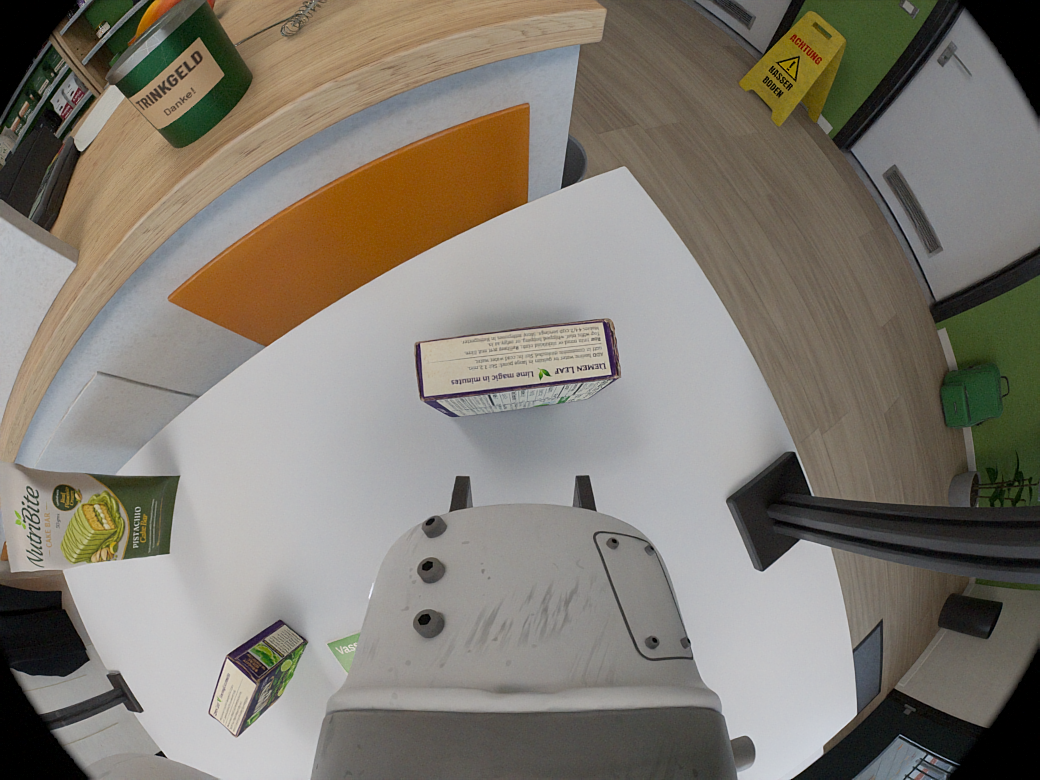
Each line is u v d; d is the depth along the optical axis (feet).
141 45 0.237
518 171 1.332
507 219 0.858
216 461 0.775
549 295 0.828
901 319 3.645
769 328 3.615
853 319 3.637
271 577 0.733
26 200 0.526
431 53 0.634
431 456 0.778
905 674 2.681
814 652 0.678
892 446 3.383
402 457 0.778
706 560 0.737
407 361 0.809
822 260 3.754
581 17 0.648
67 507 0.350
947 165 2.268
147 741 1.500
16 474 0.210
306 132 0.680
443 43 0.619
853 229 3.847
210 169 0.597
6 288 0.292
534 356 0.566
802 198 3.897
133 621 0.679
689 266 0.839
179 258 0.849
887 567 3.126
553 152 1.326
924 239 3.508
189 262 0.894
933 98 1.766
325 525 0.755
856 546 0.437
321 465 0.776
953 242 2.846
